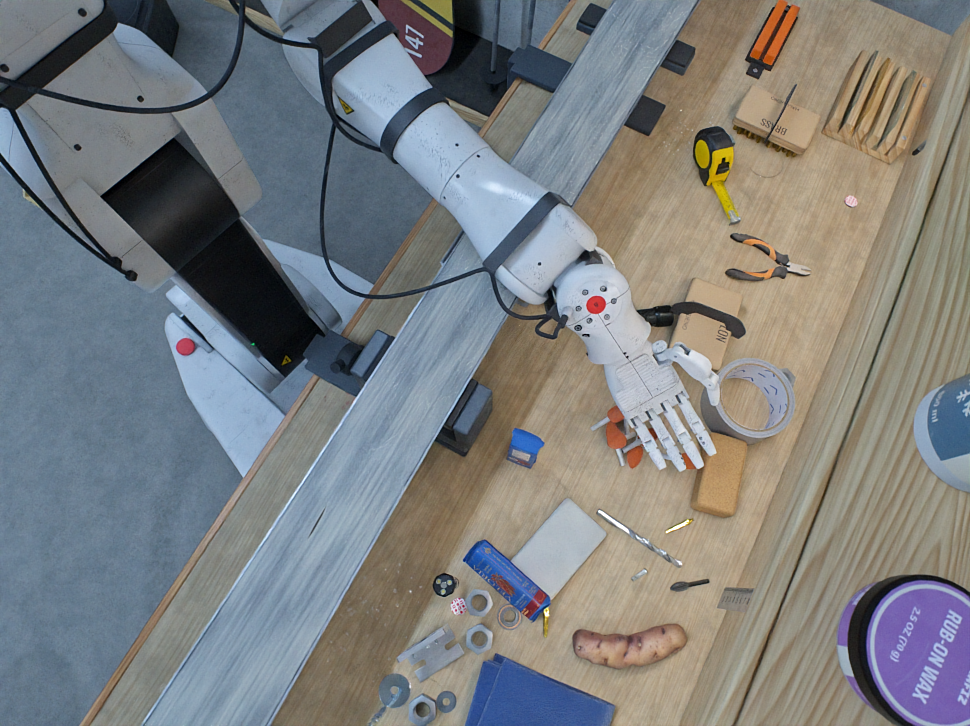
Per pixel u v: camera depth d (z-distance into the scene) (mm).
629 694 742
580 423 844
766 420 852
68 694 1521
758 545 781
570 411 849
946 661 297
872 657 297
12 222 1927
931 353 380
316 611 619
